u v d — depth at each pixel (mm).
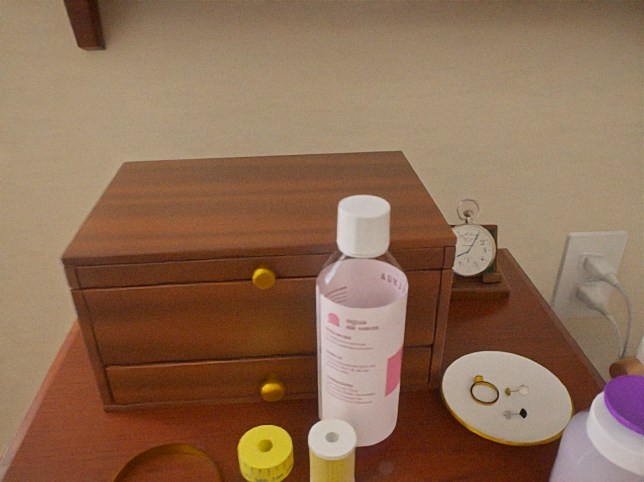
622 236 587
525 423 357
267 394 355
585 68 499
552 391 375
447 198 556
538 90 507
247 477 325
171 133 502
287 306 344
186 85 482
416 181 407
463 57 487
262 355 365
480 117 516
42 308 586
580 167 549
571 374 404
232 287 333
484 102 509
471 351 429
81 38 439
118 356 352
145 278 325
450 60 488
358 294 335
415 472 330
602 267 573
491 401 376
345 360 297
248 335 352
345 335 289
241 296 337
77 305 330
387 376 307
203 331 348
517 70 496
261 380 371
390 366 305
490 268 494
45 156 504
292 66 481
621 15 478
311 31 467
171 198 384
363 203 278
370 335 286
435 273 342
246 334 352
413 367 378
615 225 586
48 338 606
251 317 346
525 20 475
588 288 607
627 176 558
